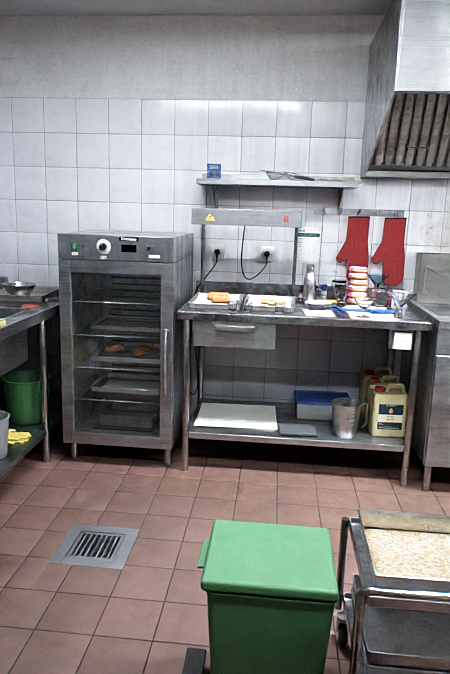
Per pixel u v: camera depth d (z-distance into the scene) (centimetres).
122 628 197.8
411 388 297.2
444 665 154.1
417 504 289.4
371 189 345.1
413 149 322.9
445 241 346.9
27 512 270.8
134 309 365.9
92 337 350.6
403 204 345.0
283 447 355.1
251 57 337.3
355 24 328.6
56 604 208.7
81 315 328.8
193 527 262.2
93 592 215.8
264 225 309.2
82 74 348.3
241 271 362.3
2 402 363.0
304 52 334.1
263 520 270.0
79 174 360.0
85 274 332.2
